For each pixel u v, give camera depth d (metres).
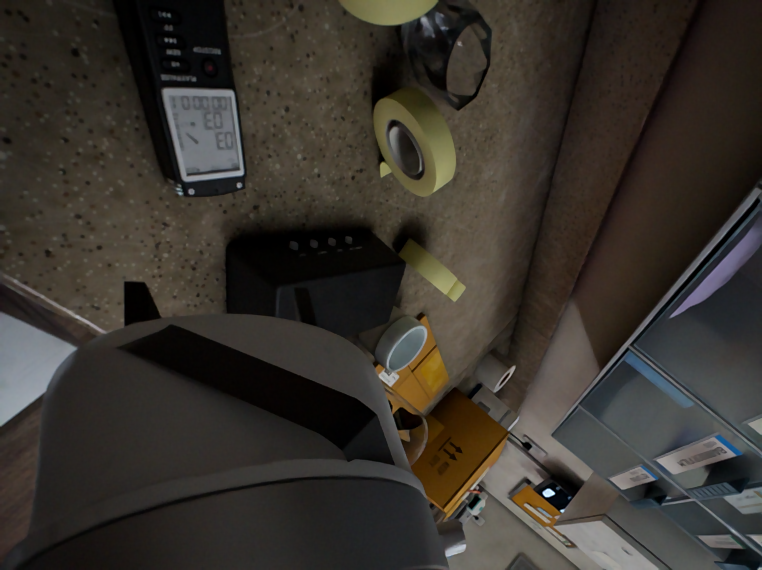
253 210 0.231
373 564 0.069
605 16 0.363
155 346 0.083
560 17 0.336
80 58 0.142
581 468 1.435
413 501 0.088
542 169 0.498
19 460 1.131
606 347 0.782
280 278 0.235
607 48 0.381
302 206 0.256
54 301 0.184
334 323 0.296
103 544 0.056
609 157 0.462
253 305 0.247
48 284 0.178
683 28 0.335
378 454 0.085
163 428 0.076
